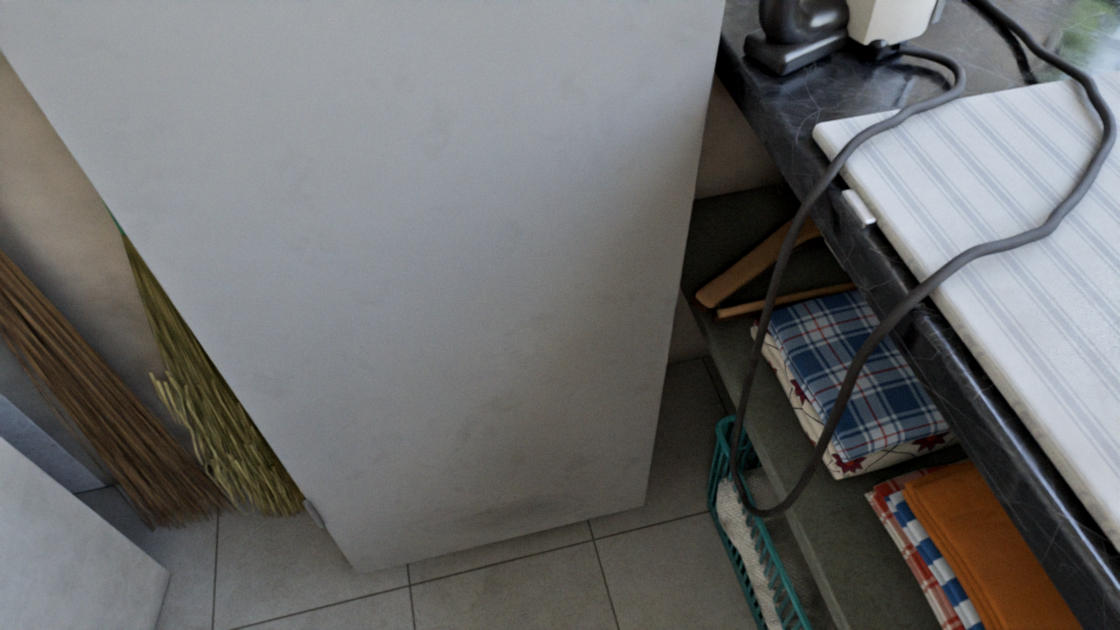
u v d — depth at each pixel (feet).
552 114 1.785
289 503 3.920
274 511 3.927
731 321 3.061
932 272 1.311
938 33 1.861
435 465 2.947
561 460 3.178
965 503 2.266
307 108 1.616
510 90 1.705
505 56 1.635
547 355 2.553
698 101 1.863
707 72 1.801
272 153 1.680
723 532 3.813
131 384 3.573
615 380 2.786
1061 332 1.223
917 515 2.307
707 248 3.324
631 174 1.998
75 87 1.460
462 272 2.132
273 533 3.981
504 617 3.687
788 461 2.658
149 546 3.949
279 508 3.991
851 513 2.531
